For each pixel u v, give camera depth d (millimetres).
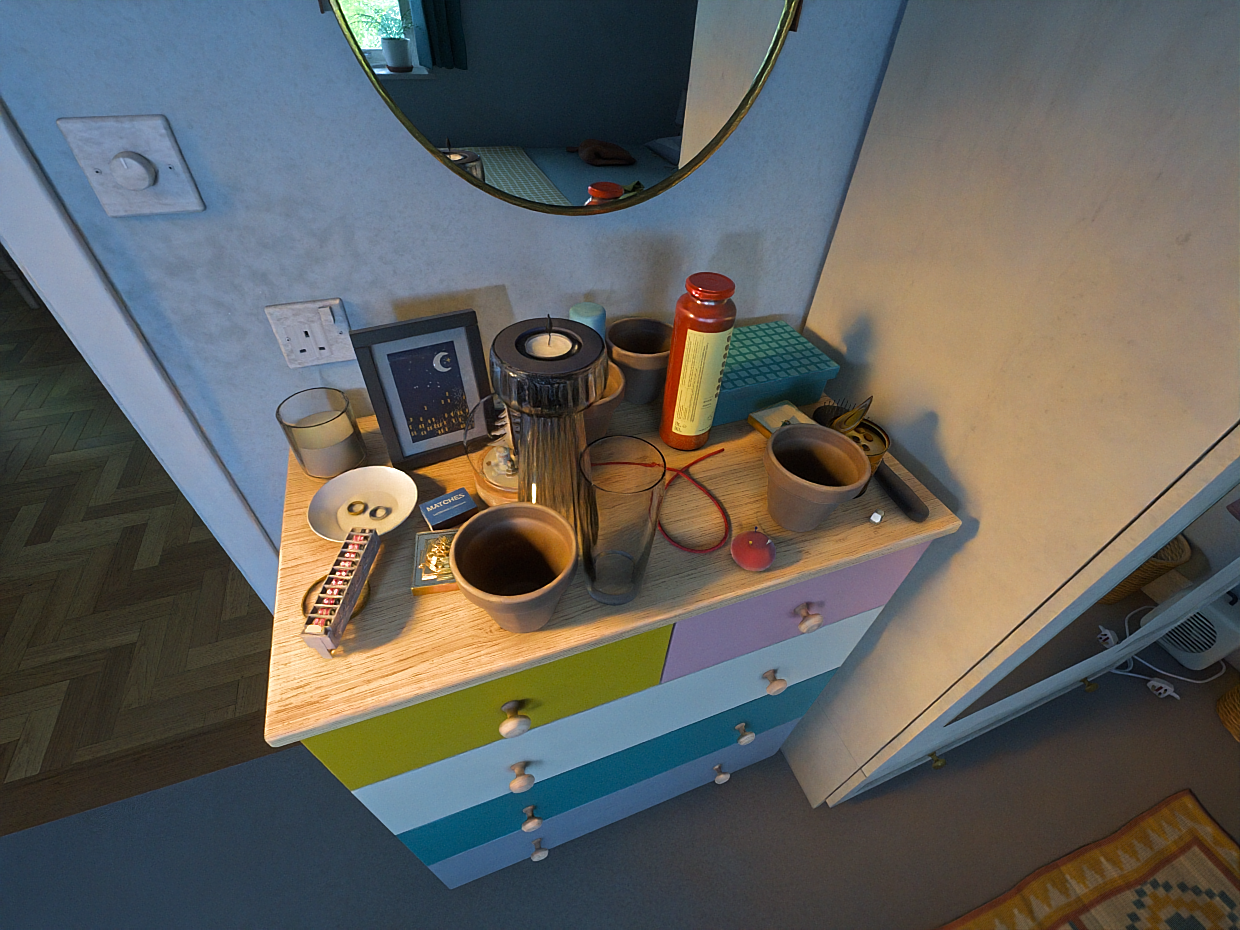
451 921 1084
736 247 805
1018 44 537
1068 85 506
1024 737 1419
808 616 670
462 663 500
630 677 651
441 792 686
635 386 773
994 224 600
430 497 649
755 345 821
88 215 516
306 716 457
